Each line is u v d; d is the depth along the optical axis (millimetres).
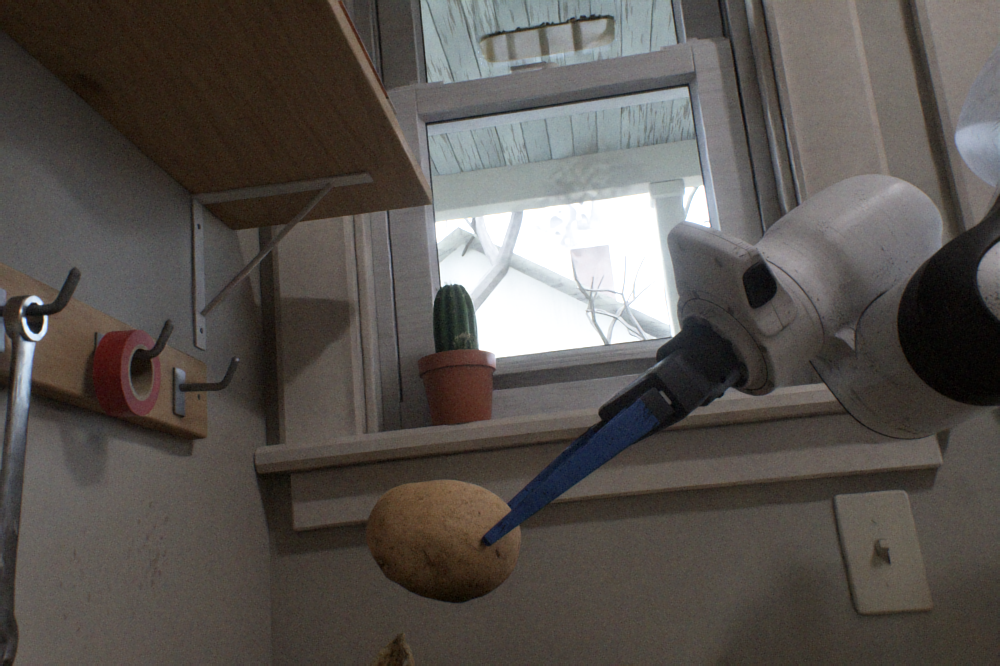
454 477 1085
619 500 1073
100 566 754
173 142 900
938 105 1121
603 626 1044
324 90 833
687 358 645
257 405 1125
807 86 1148
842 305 690
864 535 1030
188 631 888
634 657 1033
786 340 666
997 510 1026
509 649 1050
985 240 613
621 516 1069
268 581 1095
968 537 1023
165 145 904
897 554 1022
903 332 631
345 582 1089
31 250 715
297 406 1126
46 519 693
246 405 1090
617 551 1061
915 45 1159
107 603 759
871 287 694
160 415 838
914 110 1140
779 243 700
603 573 1057
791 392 1036
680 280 693
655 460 1062
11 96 719
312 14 727
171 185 968
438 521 599
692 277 677
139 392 755
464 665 1052
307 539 1106
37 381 668
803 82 1151
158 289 908
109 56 760
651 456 1064
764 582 1035
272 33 746
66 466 724
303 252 1173
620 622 1043
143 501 831
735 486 1062
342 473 1102
